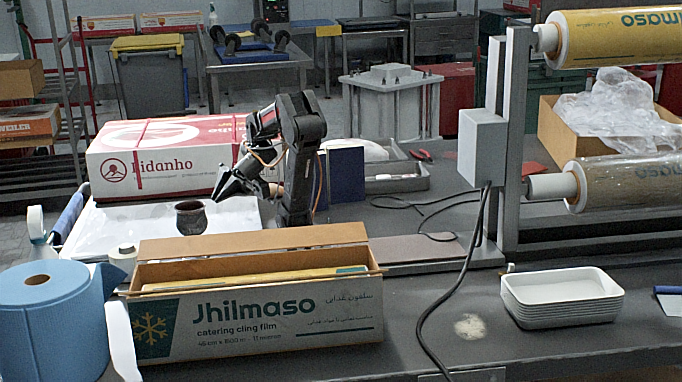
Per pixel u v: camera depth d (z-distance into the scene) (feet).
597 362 4.492
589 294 4.884
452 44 24.317
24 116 13.612
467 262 5.339
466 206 6.871
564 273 5.050
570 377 7.628
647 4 18.170
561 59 5.080
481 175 5.399
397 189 7.264
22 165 15.381
